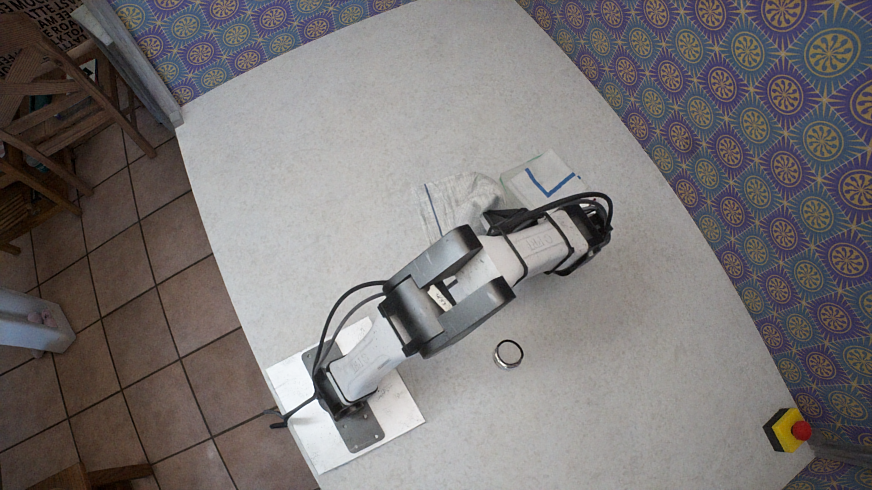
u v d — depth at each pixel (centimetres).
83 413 154.1
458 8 111.0
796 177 61.0
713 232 88.2
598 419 79.7
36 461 146.8
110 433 152.3
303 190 93.4
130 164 192.4
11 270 173.5
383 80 102.6
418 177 94.6
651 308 86.6
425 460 77.3
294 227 90.8
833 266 60.2
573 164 96.4
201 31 85.4
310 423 77.7
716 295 87.5
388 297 50.6
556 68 105.0
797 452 76.1
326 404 71.1
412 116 99.4
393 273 88.1
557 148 97.6
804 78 52.0
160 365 163.0
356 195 93.2
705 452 77.0
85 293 171.2
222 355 165.6
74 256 176.6
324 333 69.2
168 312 170.1
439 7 111.0
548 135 98.6
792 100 55.4
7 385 156.2
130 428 153.7
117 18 69.1
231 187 93.5
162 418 156.1
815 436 74.6
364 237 90.3
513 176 93.0
